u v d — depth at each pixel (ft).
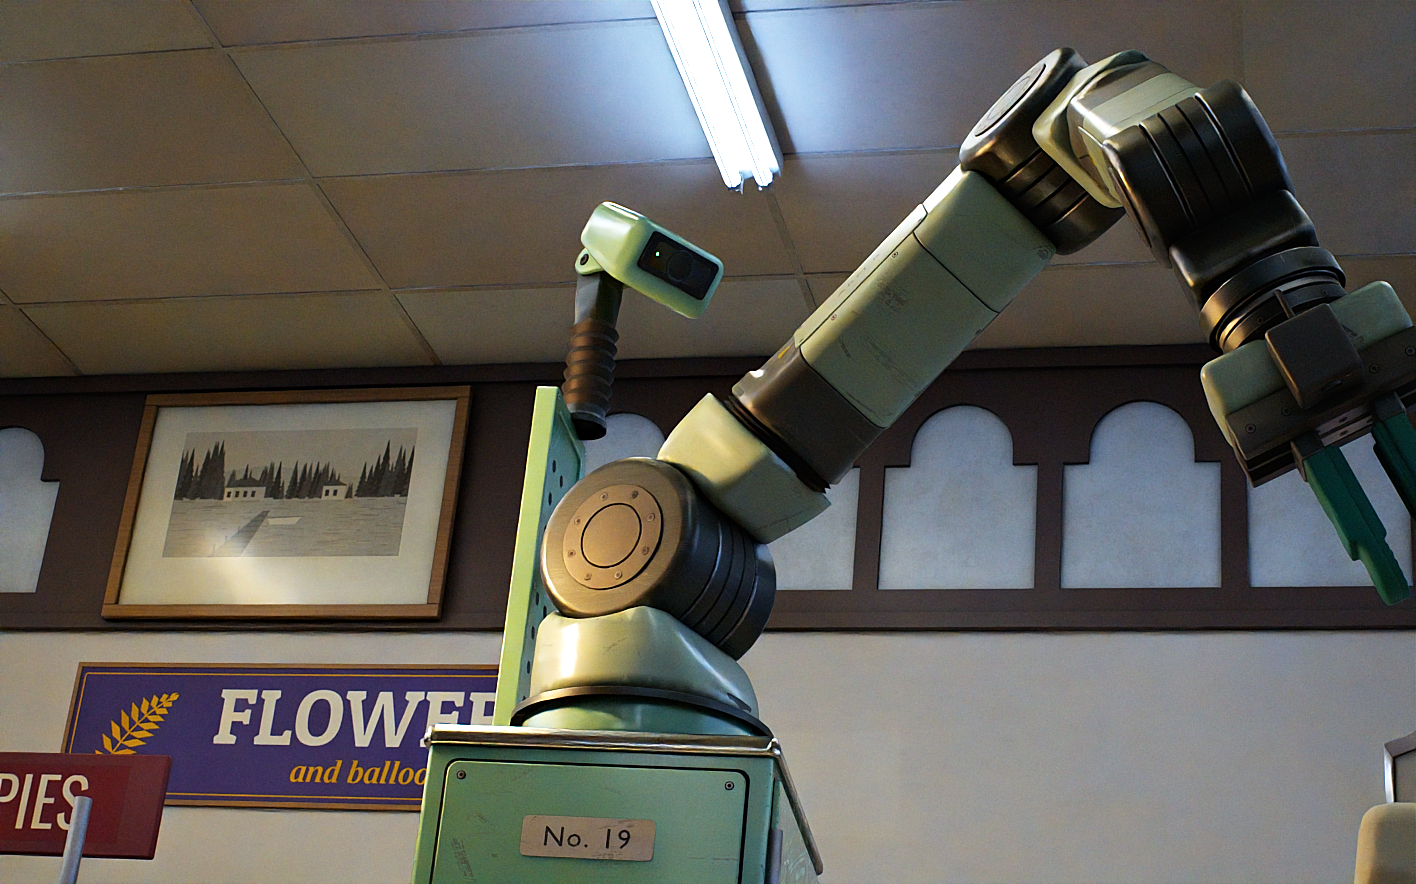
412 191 20.665
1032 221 4.717
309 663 22.581
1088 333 21.987
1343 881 19.593
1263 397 3.456
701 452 4.812
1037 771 20.602
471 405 23.363
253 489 23.454
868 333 4.725
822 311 4.847
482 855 4.355
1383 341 3.427
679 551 4.678
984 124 4.730
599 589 4.731
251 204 21.098
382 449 23.332
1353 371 3.359
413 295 22.422
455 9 18.121
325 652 22.657
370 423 23.499
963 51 18.063
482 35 18.376
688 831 4.322
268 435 23.701
